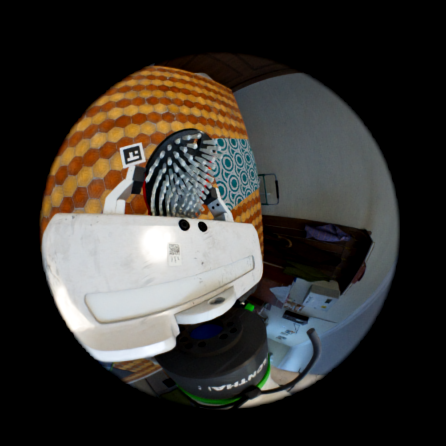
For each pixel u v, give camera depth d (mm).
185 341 53
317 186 814
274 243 1523
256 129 911
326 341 918
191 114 219
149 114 141
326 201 804
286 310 1951
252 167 495
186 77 127
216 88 230
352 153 348
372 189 311
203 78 166
